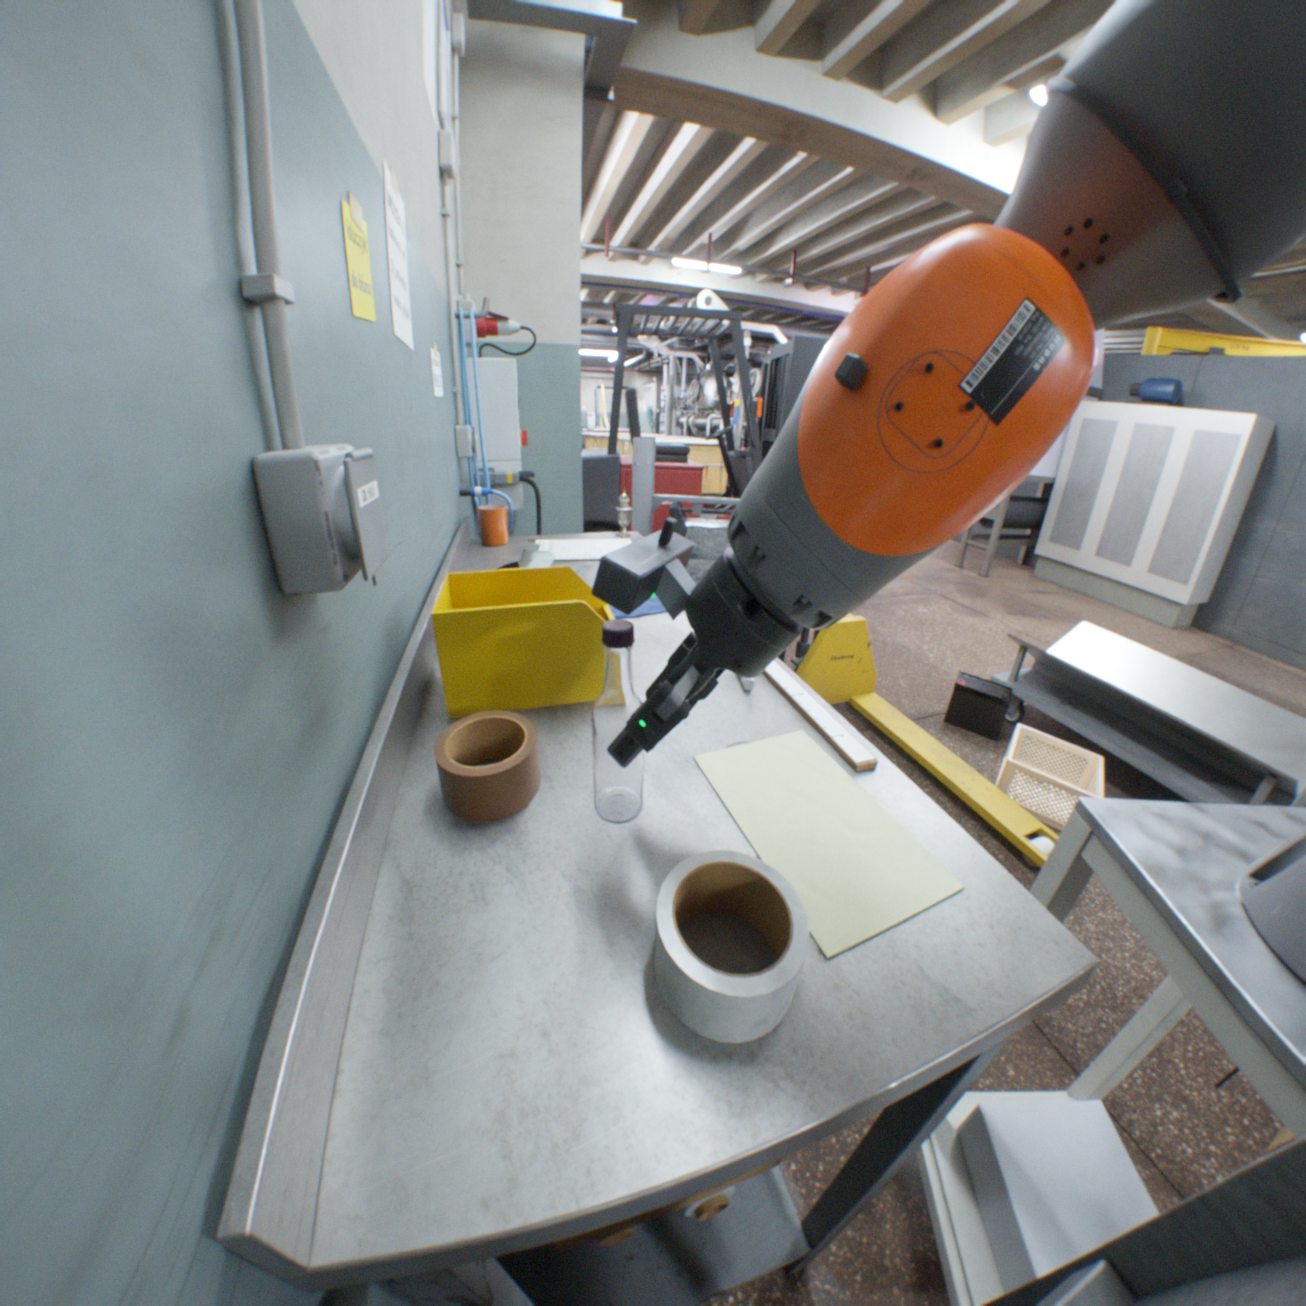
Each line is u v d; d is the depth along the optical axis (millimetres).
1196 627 3752
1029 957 303
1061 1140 597
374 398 515
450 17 1114
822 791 459
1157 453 3586
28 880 98
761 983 248
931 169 2742
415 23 654
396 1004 269
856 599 265
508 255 1752
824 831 412
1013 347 175
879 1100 243
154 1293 108
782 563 257
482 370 1575
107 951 121
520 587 659
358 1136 205
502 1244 183
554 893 350
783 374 3799
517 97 1530
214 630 210
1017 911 338
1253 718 1634
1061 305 168
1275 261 3185
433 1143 208
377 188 508
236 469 234
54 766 112
